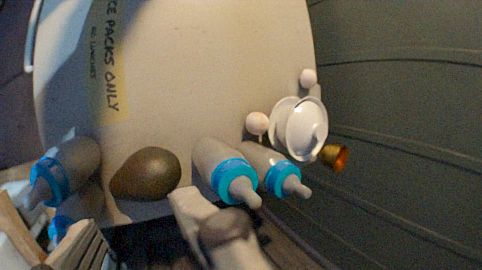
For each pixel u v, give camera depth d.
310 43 0.285
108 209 0.169
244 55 0.227
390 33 0.193
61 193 0.067
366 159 0.320
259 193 0.910
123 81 0.158
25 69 0.068
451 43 0.076
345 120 0.362
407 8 0.131
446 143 0.131
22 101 0.340
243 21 0.214
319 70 0.400
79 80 0.126
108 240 0.466
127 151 0.177
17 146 0.336
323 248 0.481
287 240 0.665
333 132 0.403
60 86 0.111
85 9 0.100
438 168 0.148
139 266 0.455
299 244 0.625
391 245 0.235
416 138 0.197
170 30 0.171
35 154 0.461
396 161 0.245
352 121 0.344
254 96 0.248
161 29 0.165
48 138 0.110
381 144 0.279
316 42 0.378
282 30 0.249
